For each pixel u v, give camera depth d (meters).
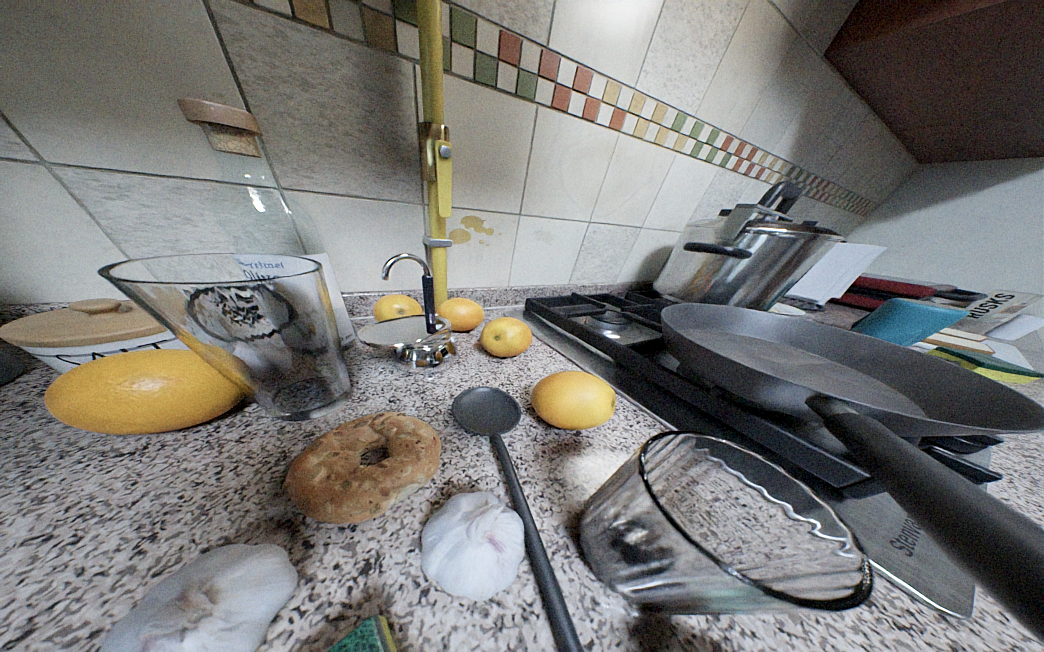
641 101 0.367
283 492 0.156
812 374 0.268
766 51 0.397
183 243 0.269
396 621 0.112
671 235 0.594
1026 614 0.061
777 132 0.519
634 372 0.315
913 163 0.882
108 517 0.136
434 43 0.228
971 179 0.849
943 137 0.699
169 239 0.263
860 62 0.455
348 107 0.254
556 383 0.200
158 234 0.257
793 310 0.648
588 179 0.414
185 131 0.224
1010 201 0.808
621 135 0.389
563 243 0.478
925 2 0.364
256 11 0.201
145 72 0.198
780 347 0.329
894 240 0.995
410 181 0.316
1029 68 0.428
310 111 0.246
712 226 0.423
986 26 0.361
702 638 0.116
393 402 0.235
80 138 0.205
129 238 0.251
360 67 0.241
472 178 0.342
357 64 0.239
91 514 0.137
